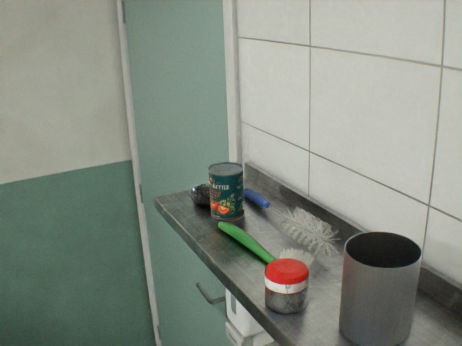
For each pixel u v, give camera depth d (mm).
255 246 821
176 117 1582
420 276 693
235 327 1211
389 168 734
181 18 1383
